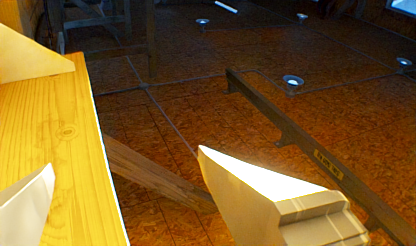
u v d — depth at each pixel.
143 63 3.757
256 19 5.899
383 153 2.374
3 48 0.623
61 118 0.549
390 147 2.448
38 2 1.752
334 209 0.094
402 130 2.685
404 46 5.143
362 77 3.715
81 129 0.522
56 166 0.438
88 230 0.346
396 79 3.745
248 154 2.324
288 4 7.517
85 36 4.673
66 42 4.303
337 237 0.086
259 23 5.643
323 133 2.599
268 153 2.342
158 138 2.455
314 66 3.925
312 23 5.946
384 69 4.024
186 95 3.085
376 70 3.965
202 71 3.605
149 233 1.678
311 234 0.087
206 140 2.457
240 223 0.120
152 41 3.167
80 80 0.688
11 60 0.646
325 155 1.983
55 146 0.478
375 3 6.238
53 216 0.359
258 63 3.901
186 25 5.297
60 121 0.541
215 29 5.142
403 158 2.320
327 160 2.001
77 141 0.493
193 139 2.462
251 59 4.010
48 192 0.135
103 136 1.290
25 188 0.113
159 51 4.134
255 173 0.117
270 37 4.907
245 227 0.116
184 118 2.721
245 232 0.117
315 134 2.582
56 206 0.373
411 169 2.200
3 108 0.572
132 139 2.429
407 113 2.972
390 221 1.561
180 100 2.994
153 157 2.253
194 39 4.628
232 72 3.068
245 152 2.344
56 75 0.709
